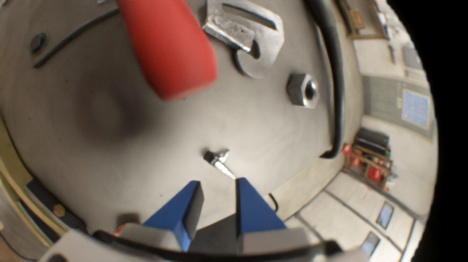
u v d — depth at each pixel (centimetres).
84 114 7.7
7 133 5.4
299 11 7.6
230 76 9.1
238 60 8.0
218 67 8.7
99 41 6.3
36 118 6.6
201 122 9.8
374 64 79.0
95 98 7.6
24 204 6.7
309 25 8.3
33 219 7.1
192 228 5.2
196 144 10.2
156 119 9.0
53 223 7.3
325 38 7.9
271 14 7.0
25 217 6.5
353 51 105.8
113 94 7.9
